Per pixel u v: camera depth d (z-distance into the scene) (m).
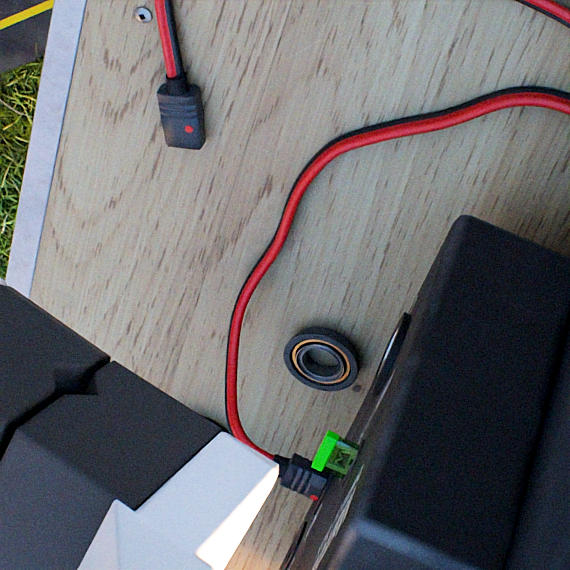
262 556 0.780
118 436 0.100
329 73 0.565
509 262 0.535
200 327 0.679
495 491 0.463
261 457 0.107
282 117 0.586
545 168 0.564
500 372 0.497
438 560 0.441
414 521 0.446
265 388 0.693
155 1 0.560
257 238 0.632
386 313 0.638
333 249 0.624
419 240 0.606
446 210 0.592
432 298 0.514
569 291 0.535
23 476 0.097
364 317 0.644
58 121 0.622
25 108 1.630
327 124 0.581
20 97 1.624
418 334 0.502
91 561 0.094
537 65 0.536
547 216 0.579
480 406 0.485
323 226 0.617
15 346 0.103
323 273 0.634
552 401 0.494
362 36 0.550
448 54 0.544
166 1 0.560
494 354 0.502
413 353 0.494
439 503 0.454
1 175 1.709
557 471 0.461
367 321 0.645
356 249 0.620
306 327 0.659
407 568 0.446
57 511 0.096
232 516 0.098
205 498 0.098
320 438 0.705
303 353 0.659
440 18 0.535
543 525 0.445
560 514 0.446
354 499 0.458
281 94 0.579
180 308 0.675
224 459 0.104
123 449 0.099
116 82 0.600
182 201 0.631
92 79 0.602
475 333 0.506
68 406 0.100
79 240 0.666
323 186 0.603
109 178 0.635
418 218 0.599
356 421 0.614
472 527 0.451
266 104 0.584
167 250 0.653
